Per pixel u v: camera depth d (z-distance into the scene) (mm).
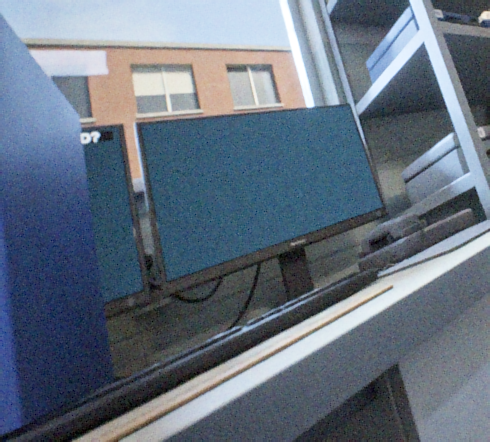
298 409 162
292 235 748
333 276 948
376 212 899
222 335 329
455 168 906
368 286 428
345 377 180
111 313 528
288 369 165
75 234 383
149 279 606
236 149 749
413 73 1026
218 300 765
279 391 160
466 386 260
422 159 1000
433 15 875
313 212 797
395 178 1200
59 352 296
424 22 866
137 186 723
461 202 1362
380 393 251
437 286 237
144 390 262
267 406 155
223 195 696
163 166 652
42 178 331
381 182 1157
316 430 223
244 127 779
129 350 646
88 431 242
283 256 768
